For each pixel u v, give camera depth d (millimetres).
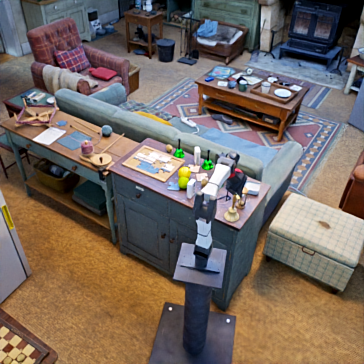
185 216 2262
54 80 4047
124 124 2895
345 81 5344
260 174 2509
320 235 2569
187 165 2455
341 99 4965
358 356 2360
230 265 2272
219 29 5901
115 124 2956
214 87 4206
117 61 4385
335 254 2473
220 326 2490
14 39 5751
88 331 2467
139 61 5846
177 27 7084
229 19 6035
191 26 5500
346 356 2360
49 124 2885
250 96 4035
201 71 5588
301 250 2613
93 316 2549
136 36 6116
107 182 2596
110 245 3024
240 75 4395
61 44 4320
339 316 2569
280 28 6206
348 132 4350
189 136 2688
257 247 3025
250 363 2320
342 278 2540
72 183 3256
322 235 2568
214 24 5958
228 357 2334
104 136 2850
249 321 2533
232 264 2257
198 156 2421
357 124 4381
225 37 5723
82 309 2588
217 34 5840
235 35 5768
